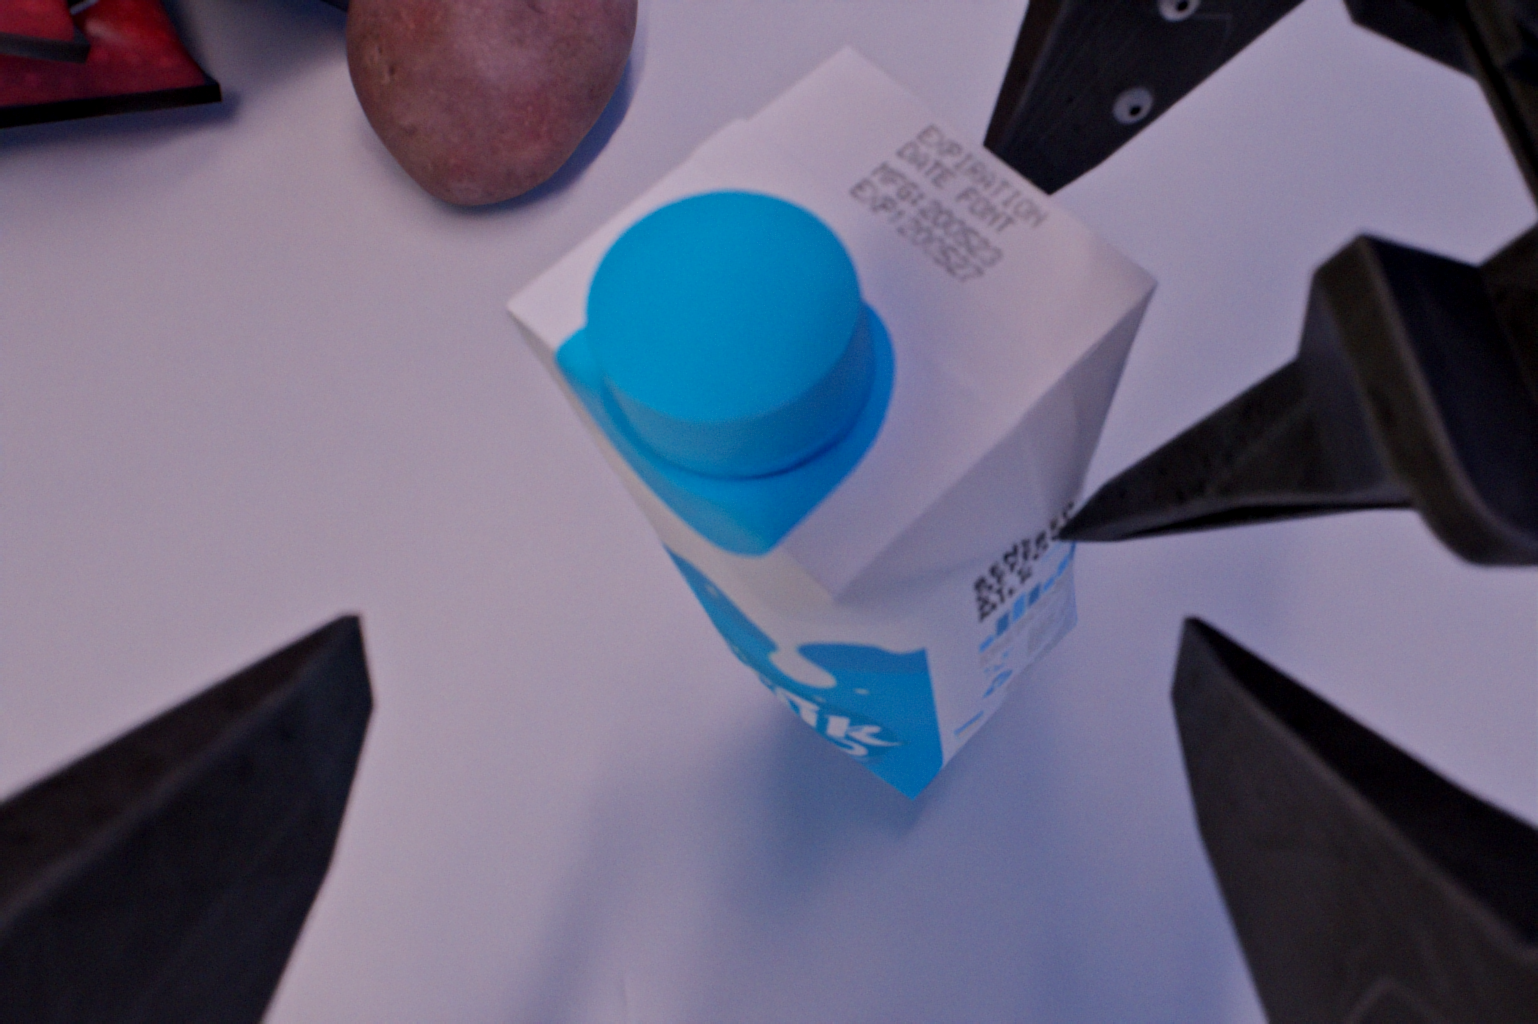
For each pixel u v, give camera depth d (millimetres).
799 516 144
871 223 160
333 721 105
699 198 142
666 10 409
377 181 356
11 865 72
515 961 286
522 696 310
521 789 302
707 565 170
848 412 146
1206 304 421
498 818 298
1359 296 106
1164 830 343
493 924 288
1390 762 102
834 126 168
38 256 320
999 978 315
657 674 322
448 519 323
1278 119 466
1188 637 128
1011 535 167
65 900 73
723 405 132
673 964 295
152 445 310
